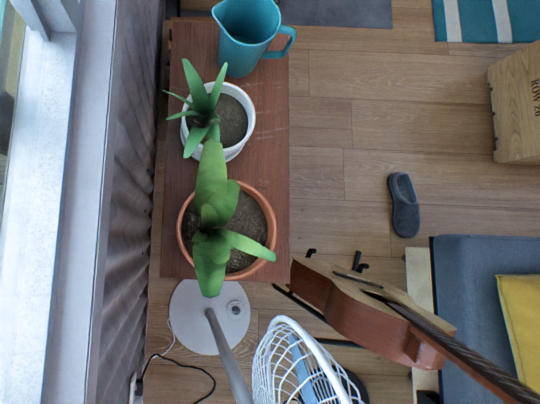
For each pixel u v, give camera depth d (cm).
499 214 140.4
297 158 143.9
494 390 53.5
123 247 69.7
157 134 143.0
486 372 55.4
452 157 144.0
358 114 146.9
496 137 141.9
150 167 129.3
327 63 150.5
